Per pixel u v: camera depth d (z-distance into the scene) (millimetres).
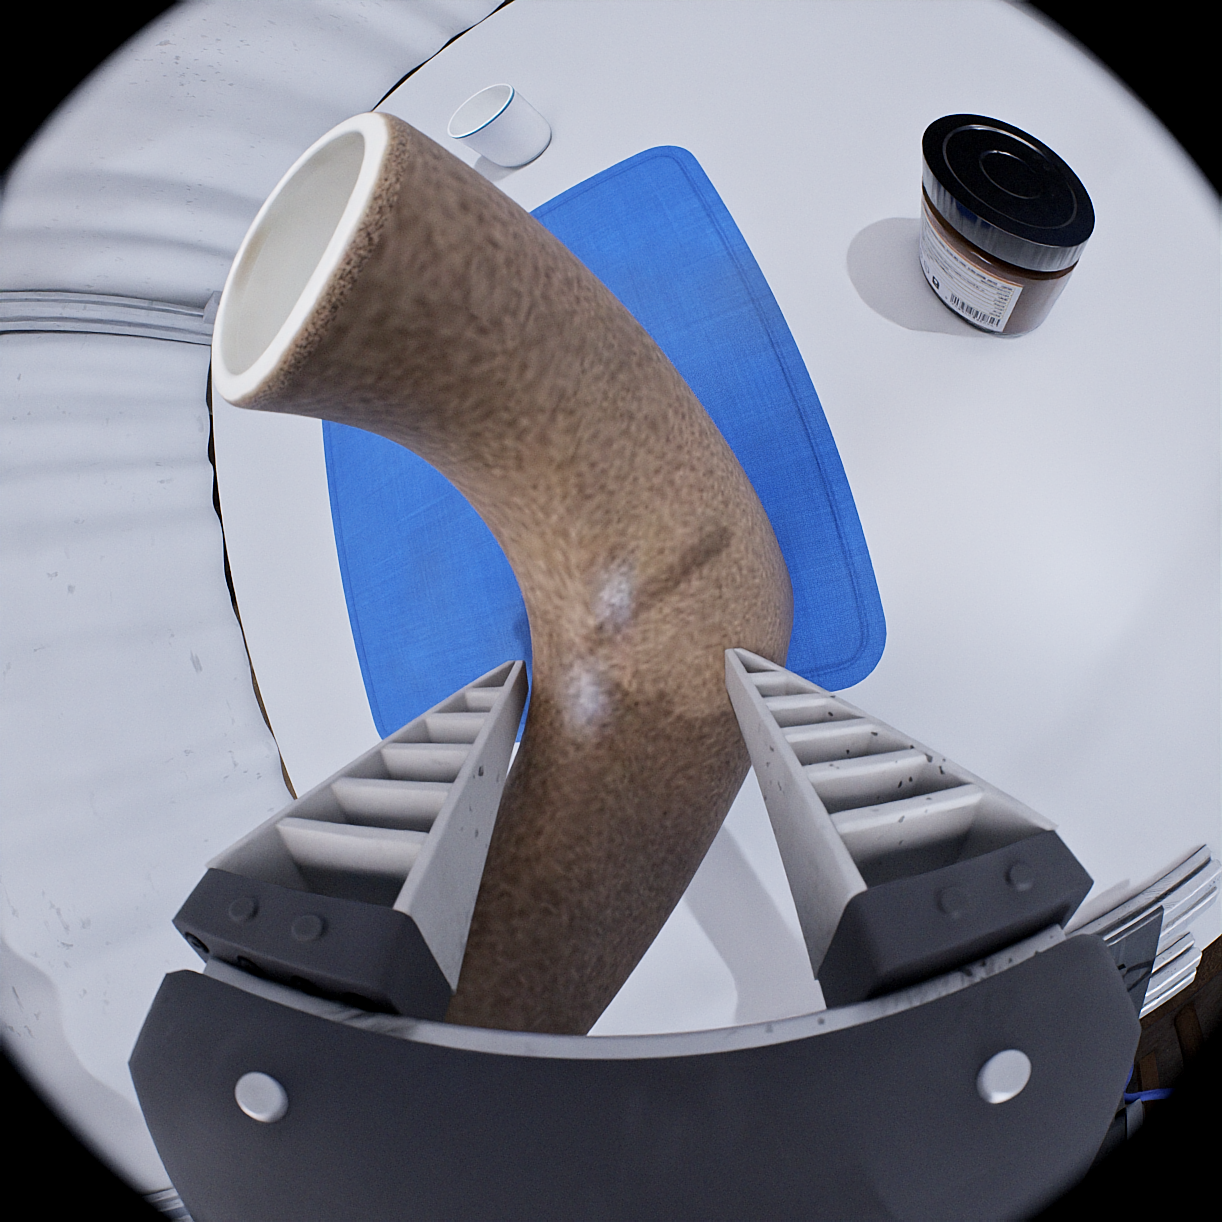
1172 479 117
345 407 64
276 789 469
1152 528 129
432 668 328
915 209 162
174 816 352
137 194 254
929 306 172
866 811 63
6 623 239
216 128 254
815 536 211
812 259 195
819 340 201
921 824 62
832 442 202
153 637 399
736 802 242
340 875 69
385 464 336
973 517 178
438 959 56
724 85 190
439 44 294
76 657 309
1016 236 88
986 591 179
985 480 173
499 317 64
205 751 407
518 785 111
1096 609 150
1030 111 94
